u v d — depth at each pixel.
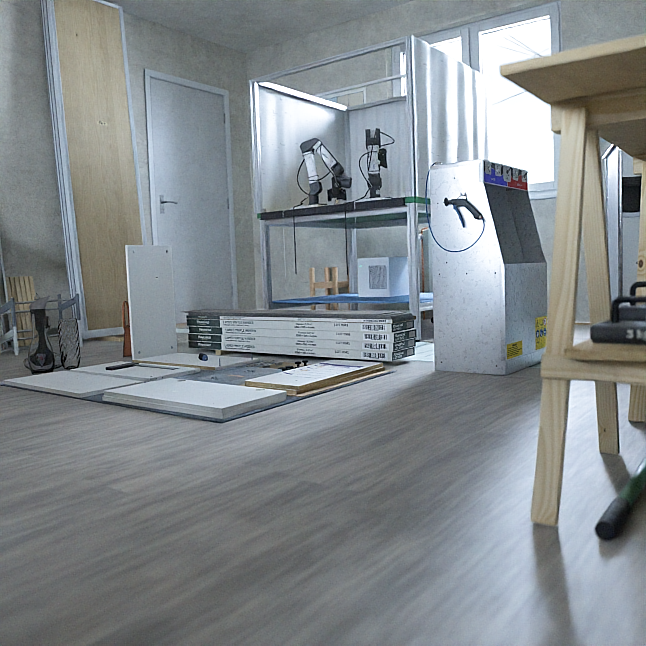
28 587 0.883
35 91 4.312
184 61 5.369
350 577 0.890
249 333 3.242
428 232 4.891
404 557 0.946
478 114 4.099
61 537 1.058
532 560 0.916
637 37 0.875
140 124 5.028
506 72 0.992
